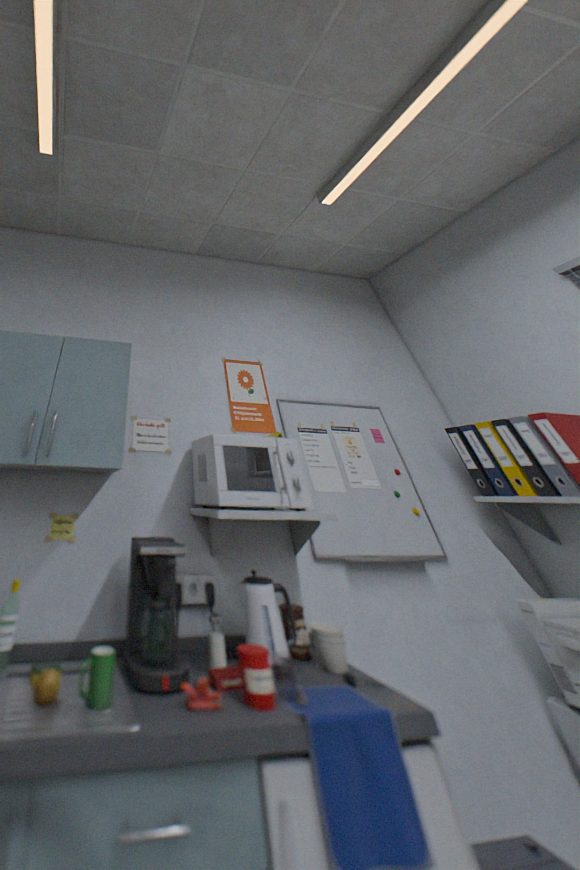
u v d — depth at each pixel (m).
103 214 2.452
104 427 1.485
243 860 0.737
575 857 1.114
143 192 2.270
